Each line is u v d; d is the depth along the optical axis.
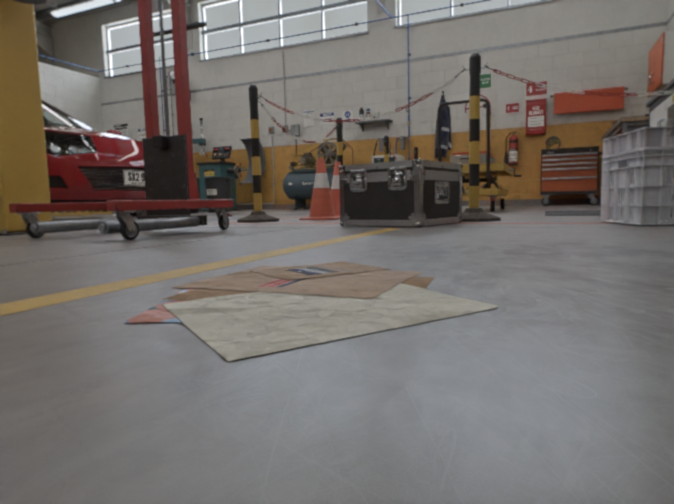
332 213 3.504
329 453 0.248
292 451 0.251
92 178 4.052
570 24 6.868
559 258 1.008
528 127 7.149
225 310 0.577
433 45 7.667
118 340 0.467
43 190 2.558
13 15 2.396
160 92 9.993
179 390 0.338
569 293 0.643
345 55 8.279
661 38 5.325
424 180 2.242
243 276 0.843
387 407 0.302
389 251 1.223
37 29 10.795
